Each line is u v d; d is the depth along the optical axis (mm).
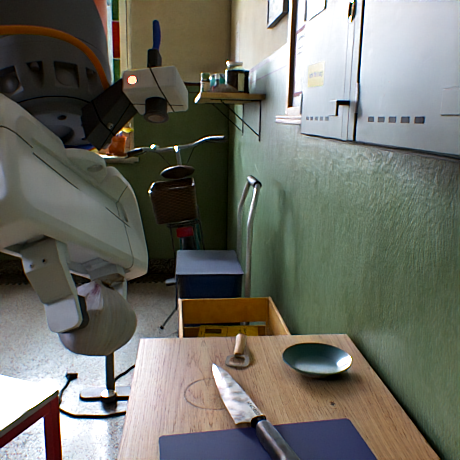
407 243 780
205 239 3969
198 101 2618
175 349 948
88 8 354
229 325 1772
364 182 965
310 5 830
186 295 1733
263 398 789
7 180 237
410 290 770
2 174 238
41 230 259
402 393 799
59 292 281
